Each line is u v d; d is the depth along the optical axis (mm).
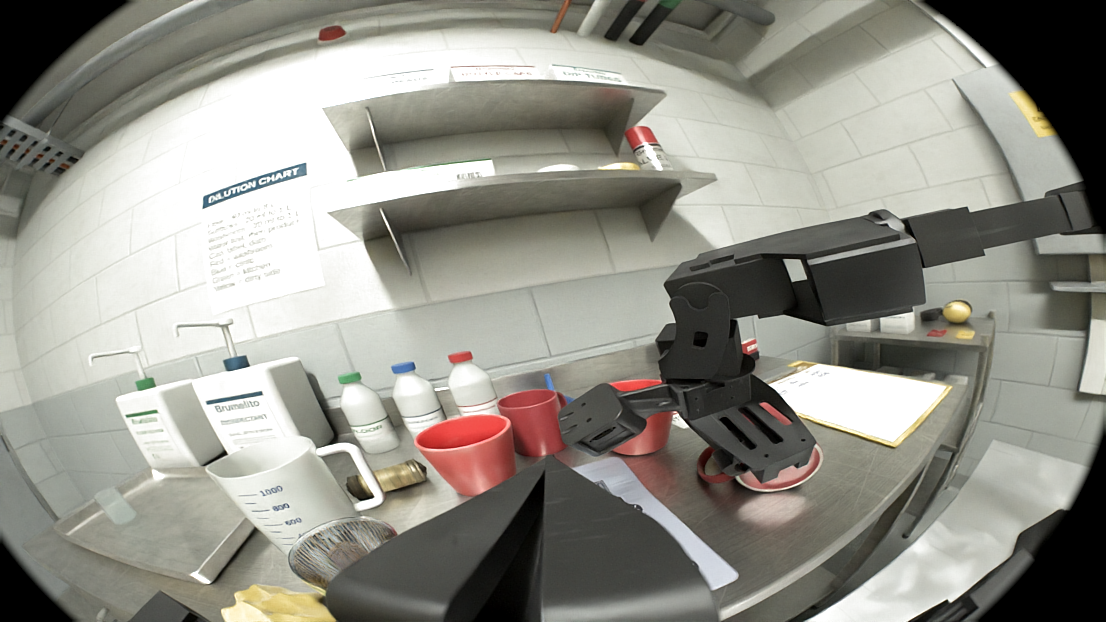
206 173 486
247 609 86
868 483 158
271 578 152
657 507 224
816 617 85
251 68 436
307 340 590
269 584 143
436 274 630
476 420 388
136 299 476
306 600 124
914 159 408
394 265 613
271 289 563
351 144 531
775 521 169
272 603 105
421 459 439
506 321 665
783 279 114
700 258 154
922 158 377
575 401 215
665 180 509
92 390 435
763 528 166
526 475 77
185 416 432
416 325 632
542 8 573
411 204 456
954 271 451
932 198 427
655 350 716
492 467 306
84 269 403
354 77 527
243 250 539
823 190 827
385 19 491
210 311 535
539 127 623
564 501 57
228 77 422
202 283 524
